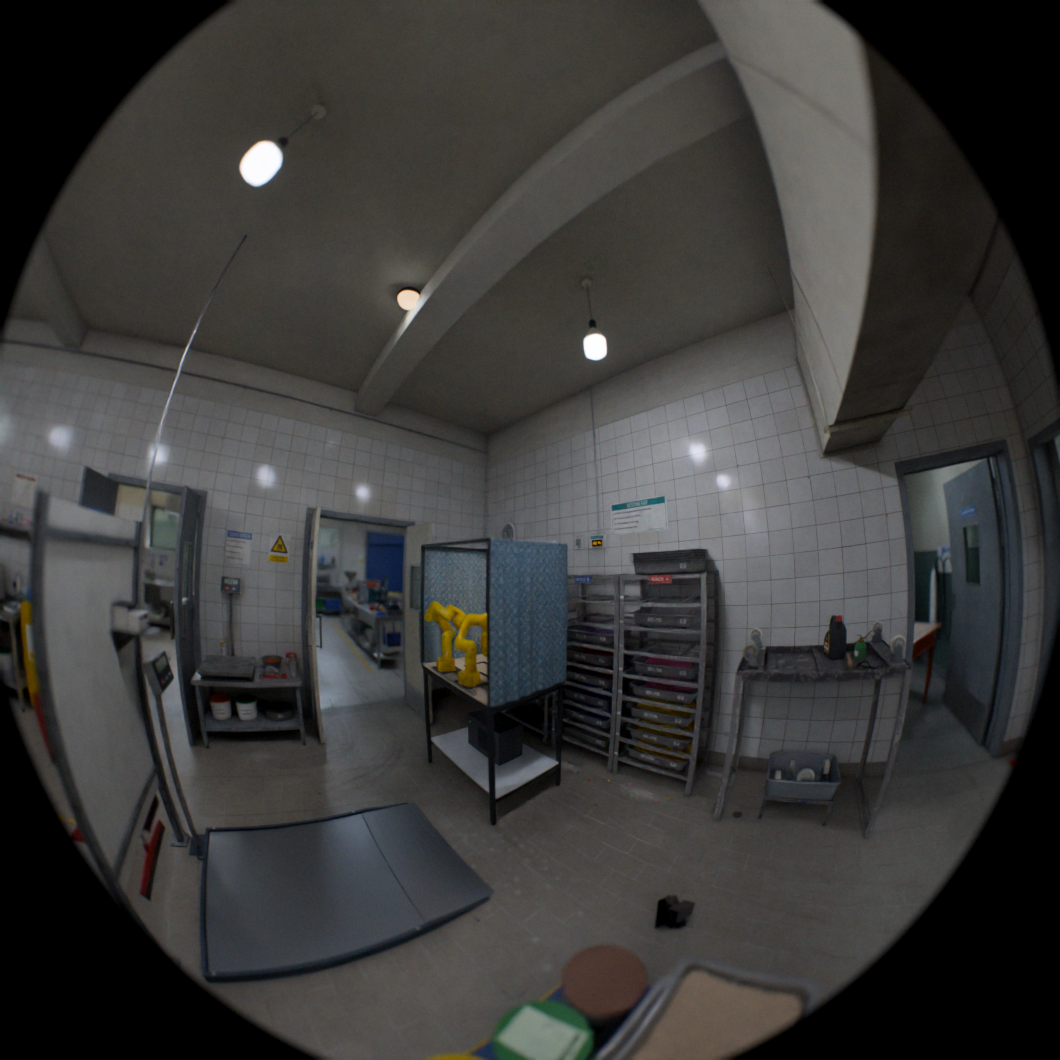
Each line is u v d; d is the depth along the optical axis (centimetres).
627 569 282.8
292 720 200.3
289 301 182.7
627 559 284.3
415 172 112.3
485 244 146.3
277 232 121.7
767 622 181.7
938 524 151.4
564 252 173.6
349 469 325.5
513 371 317.0
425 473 398.6
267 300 173.6
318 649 482.9
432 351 278.2
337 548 906.0
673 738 177.0
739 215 118.9
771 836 89.1
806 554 166.7
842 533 146.8
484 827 144.2
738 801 131.0
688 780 156.9
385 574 1001.9
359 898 69.6
